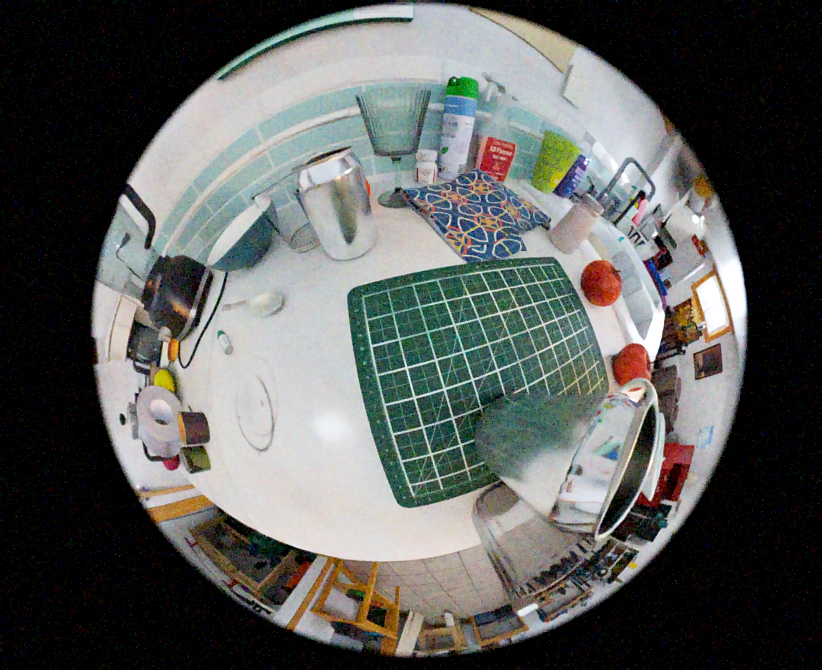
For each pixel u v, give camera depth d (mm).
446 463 105
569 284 168
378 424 115
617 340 146
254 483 76
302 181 71
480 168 219
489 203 201
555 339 141
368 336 138
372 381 126
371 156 207
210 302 153
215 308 145
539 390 124
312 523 71
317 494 88
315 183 74
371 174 246
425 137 186
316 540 59
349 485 97
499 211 194
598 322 154
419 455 108
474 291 155
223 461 73
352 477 100
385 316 144
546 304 155
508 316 148
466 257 170
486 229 184
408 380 127
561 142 103
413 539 75
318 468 99
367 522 82
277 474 89
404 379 128
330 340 139
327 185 80
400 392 124
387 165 235
